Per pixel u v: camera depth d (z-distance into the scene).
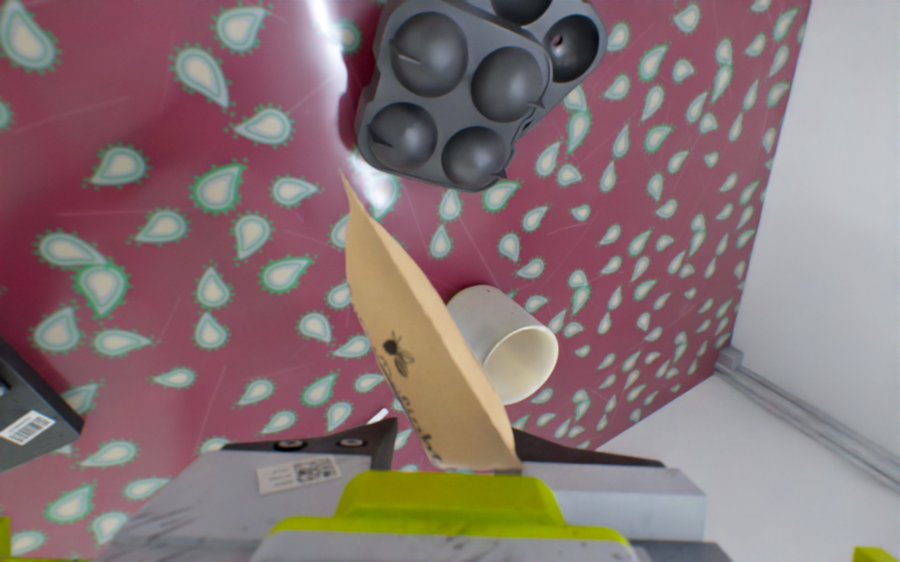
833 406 0.624
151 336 0.307
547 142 0.392
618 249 0.502
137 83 0.246
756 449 0.641
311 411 0.399
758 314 0.676
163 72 0.249
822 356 0.611
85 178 0.253
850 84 0.470
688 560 0.083
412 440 0.479
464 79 0.274
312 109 0.293
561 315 0.506
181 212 0.283
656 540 0.088
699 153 0.496
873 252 0.510
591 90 0.390
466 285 0.420
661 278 0.567
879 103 0.455
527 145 0.384
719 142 0.504
